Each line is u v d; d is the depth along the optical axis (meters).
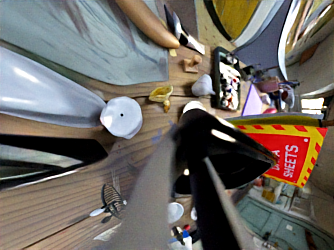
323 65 1.552
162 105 0.204
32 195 0.102
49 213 0.109
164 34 0.127
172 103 0.219
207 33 0.832
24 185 0.082
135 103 0.115
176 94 0.220
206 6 0.771
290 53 1.683
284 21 0.441
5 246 0.106
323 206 1.371
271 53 0.522
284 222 1.404
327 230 1.063
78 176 0.111
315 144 0.123
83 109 0.082
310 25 1.040
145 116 0.184
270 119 0.192
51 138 0.075
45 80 0.068
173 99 0.218
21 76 0.065
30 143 0.067
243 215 1.853
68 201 0.112
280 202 1.911
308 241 0.960
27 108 0.069
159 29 0.122
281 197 2.103
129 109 0.113
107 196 0.135
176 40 0.144
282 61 0.615
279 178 0.293
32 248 0.113
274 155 0.110
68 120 0.086
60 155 0.069
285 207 1.764
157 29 0.121
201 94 0.238
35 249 0.114
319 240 0.979
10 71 0.064
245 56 0.719
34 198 0.103
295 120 0.149
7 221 0.102
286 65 2.109
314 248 0.912
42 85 0.068
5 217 0.101
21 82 0.066
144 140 0.192
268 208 1.891
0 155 0.063
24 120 0.092
